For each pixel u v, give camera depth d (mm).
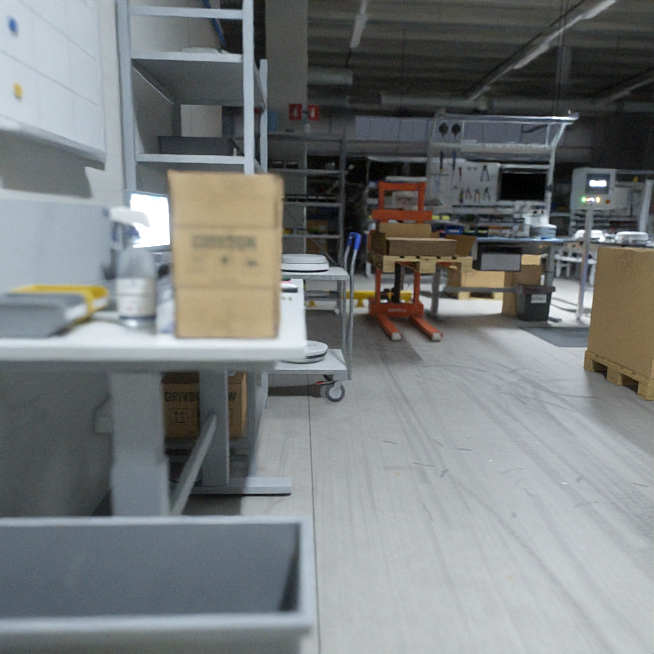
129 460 1120
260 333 1054
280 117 6573
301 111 6114
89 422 1804
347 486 2303
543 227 6387
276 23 6373
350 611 1565
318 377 3899
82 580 1004
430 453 2649
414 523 2030
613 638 1482
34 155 1418
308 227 13533
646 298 3539
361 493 2246
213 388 2105
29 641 736
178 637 747
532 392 3645
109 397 1992
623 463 2579
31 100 1376
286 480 2241
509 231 12182
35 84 1396
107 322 1207
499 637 1478
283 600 1032
